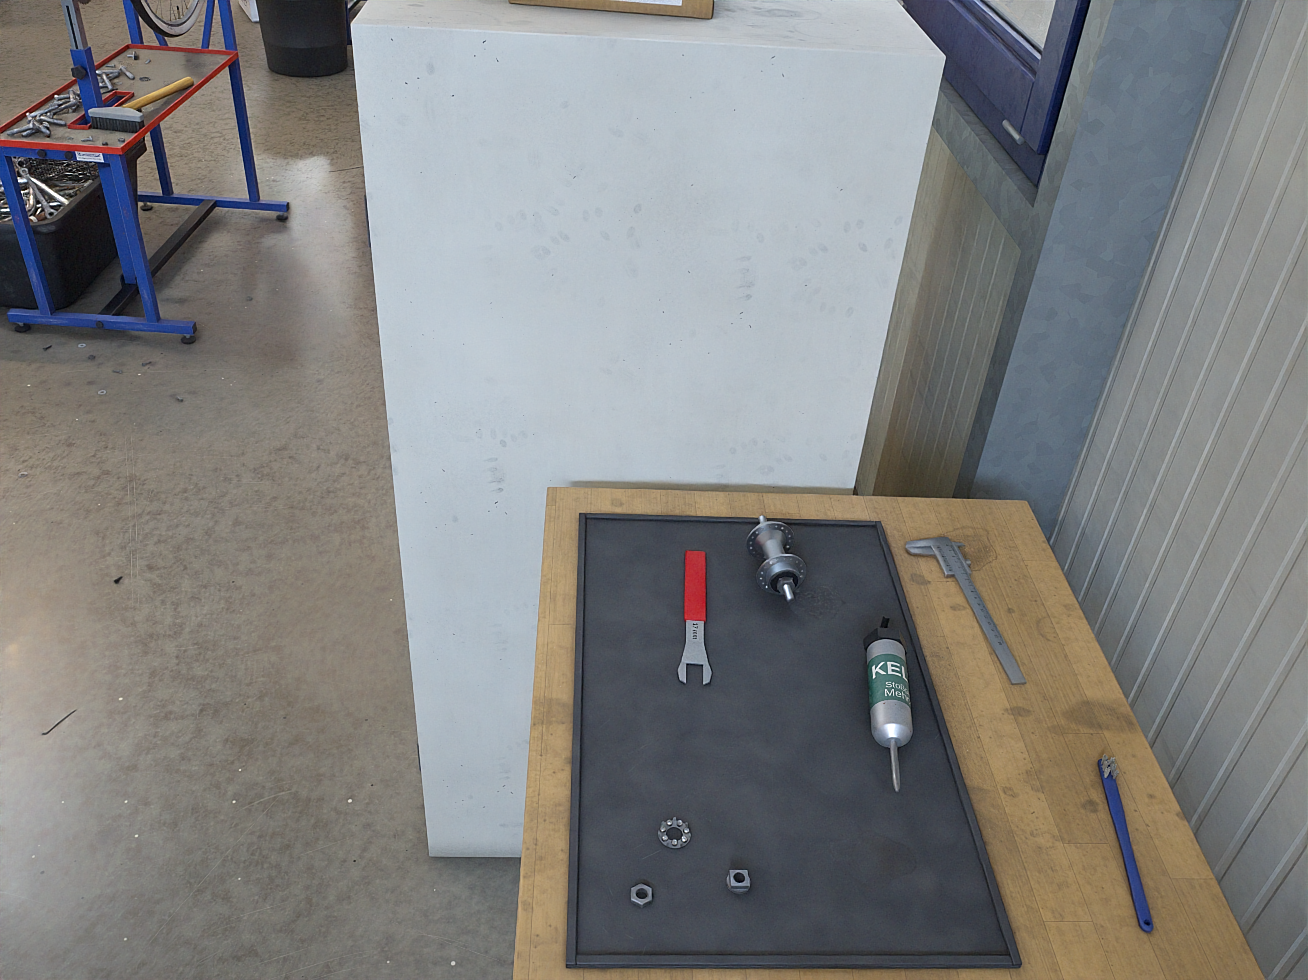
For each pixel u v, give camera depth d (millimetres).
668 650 1126
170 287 3485
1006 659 1145
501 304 1273
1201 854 969
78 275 3354
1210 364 1250
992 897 914
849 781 1006
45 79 5006
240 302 3434
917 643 1151
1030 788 1016
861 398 1366
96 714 2100
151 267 3462
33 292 3267
